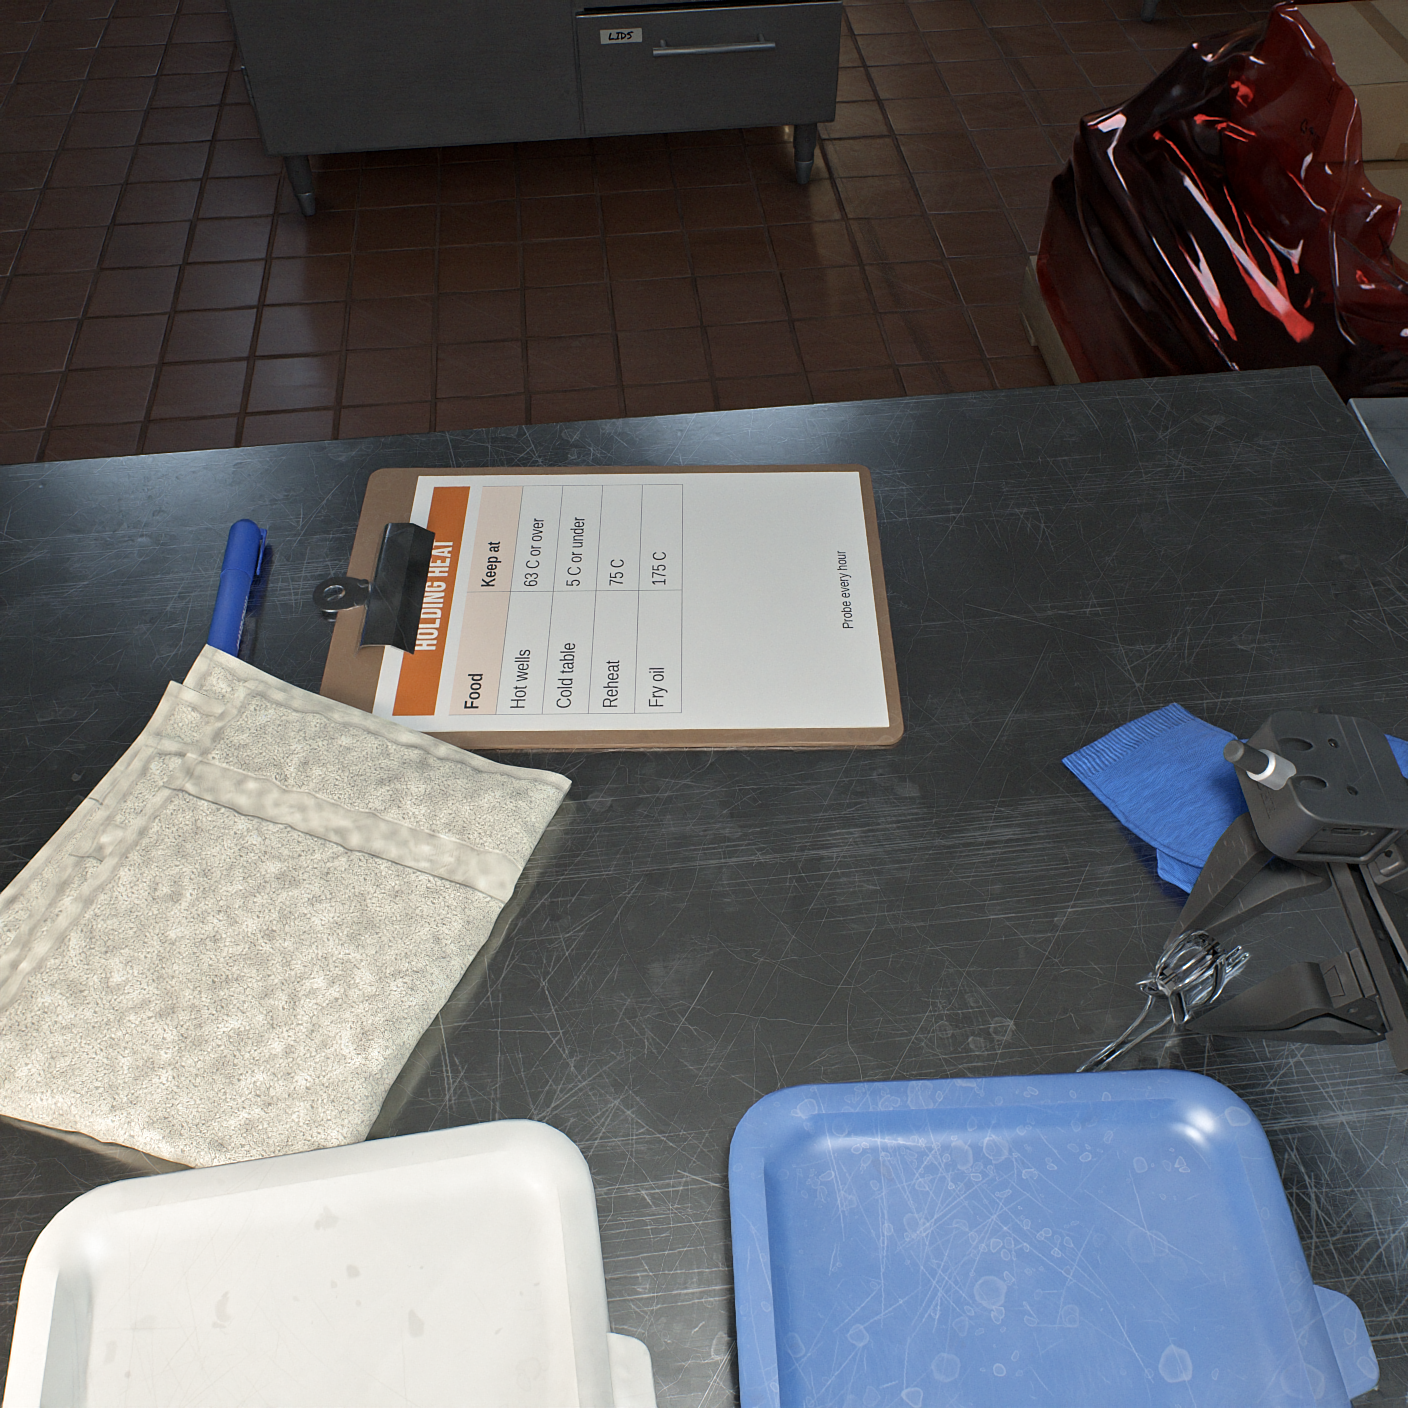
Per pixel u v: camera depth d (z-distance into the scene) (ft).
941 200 9.221
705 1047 2.050
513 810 2.256
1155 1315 1.501
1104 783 2.352
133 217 9.156
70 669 2.550
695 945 2.162
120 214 9.182
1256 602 2.640
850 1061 2.033
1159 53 10.595
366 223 9.086
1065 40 10.745
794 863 2.260
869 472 2.880
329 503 2.844
